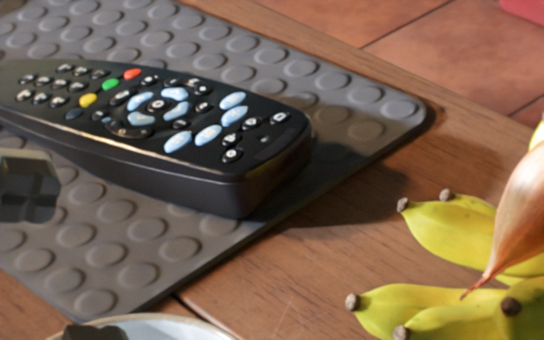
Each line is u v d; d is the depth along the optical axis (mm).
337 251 542
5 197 400
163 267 542
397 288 470
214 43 695
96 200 589
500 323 413
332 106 628
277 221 562
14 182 396
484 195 560
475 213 484
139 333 438
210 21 716
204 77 666
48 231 574
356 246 543
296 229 558
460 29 2225
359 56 671
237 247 551
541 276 473
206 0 746
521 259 455
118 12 740
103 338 338
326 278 528
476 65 2122
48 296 536
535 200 439
